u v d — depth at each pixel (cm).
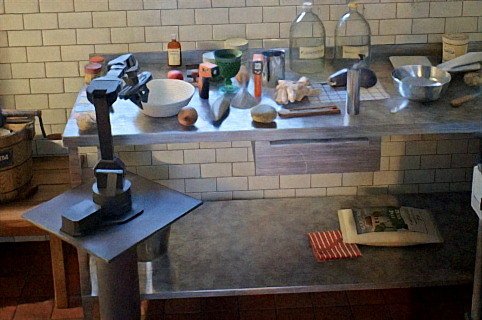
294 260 313.9
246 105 291.6
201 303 319.6
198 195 363.2
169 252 320.9
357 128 275.4
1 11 332.0
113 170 249.0
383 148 360.9
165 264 312.7
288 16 339.3
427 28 344.3
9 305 320.1
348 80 281.2
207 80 298.2
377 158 280.1
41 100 345.0
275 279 301.8
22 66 339.8
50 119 347.9
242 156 358.3
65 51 338.8
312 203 357.3
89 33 336.9
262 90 309.3
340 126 274.9
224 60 301.4
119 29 337.1
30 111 313.9
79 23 335.4
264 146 276.3
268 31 340.9
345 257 314.7
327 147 273.9
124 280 254.4
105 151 244.5
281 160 278.3
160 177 359.4
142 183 269.0
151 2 334.2
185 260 315.2
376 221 323.2
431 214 336.9
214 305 317.9
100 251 229.2
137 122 281.0
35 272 342.1
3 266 346.8
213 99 301.1
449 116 281.6
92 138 271.3
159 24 337.3
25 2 331.3
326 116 283.4
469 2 341.6
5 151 304.9
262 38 341.8
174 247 324.4
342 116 283.2
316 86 312.2
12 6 331.5
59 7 332.8
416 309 313.3
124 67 258.2
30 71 340.7
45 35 336.1
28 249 359.5
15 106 345.4
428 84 305.5
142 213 249.7
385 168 364.1
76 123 275.3
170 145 354.8
